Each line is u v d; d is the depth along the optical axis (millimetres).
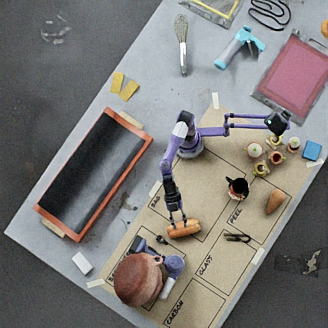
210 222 2950
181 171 3002
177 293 2898
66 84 4060
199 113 3050
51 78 4073
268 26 3101
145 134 2983
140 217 2971
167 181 2552
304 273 3764
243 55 3093
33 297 3820
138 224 2966
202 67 3092
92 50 4094
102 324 3770
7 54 4121
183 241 2940
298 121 3014
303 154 2972
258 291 3759
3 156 3994
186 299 2891
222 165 2997
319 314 3715
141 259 2762
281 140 2993
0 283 3846
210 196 2973
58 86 4061
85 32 4120
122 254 2944
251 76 3071
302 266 3773
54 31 4133
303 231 3811
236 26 3123
